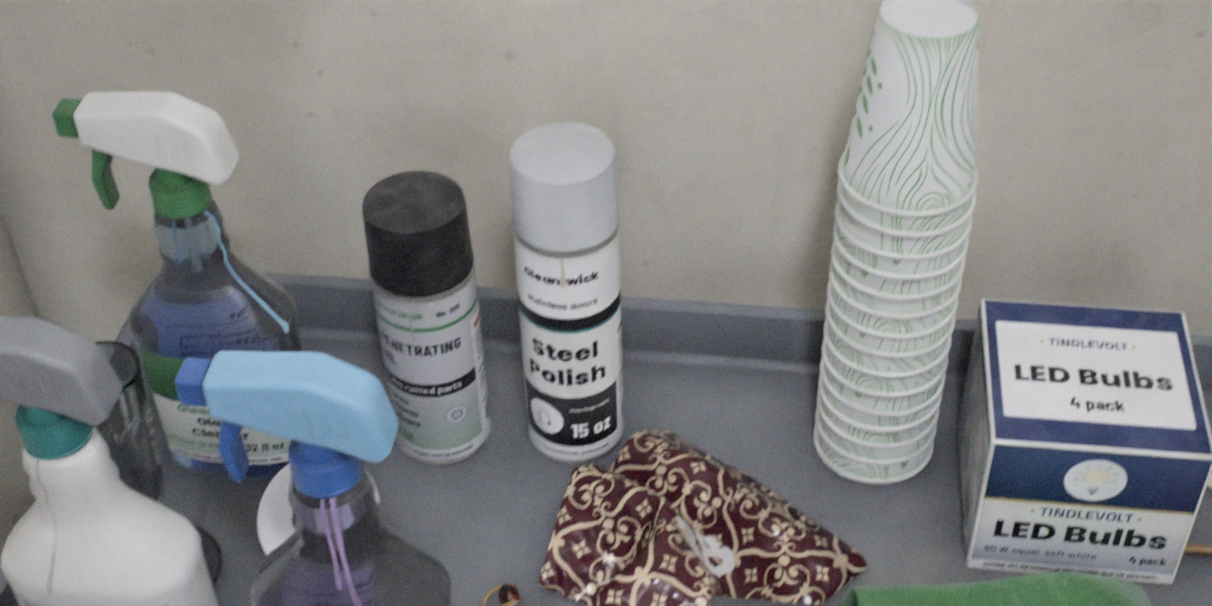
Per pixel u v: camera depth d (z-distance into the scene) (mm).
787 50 1047
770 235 1153
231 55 1104
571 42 1063
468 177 1151
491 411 1083
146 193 1199
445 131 1126
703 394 1092
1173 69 1021
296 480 745
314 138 1144
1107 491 913
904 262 902
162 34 1099
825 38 1037
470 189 1159
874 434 998
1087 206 1102
